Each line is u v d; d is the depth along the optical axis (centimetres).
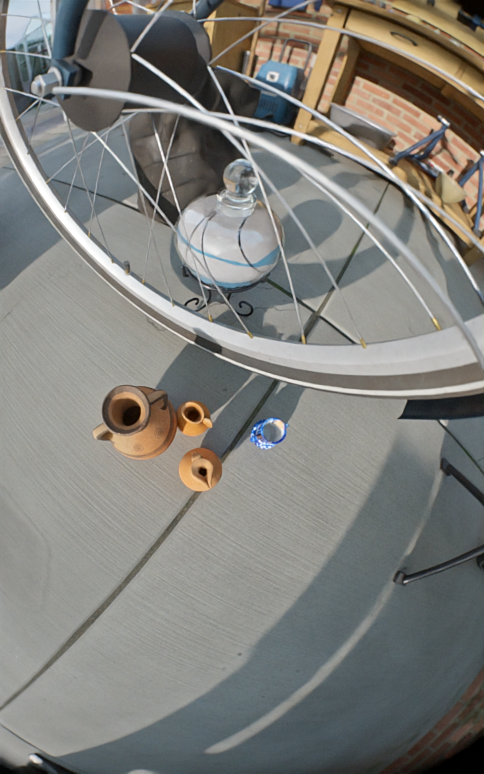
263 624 27.7
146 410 24.0
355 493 37.0
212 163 37.5
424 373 14.1
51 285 43.4
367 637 26.2
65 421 35.4
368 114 74.2
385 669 21.7
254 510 34.7
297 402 41.3
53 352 38.8
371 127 64.2
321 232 58.8
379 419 42.2
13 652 16.2
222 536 32.9
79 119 9.6
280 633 27.1
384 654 23.8
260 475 36.7
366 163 7.1
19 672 13.8
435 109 44.1
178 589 29.0
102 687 17.9
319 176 6.4
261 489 35.9
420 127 60.4
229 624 27.4
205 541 32.3
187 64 7.4
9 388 35.4
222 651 25.1
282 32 44.7
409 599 29.3
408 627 26.3
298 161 6.3
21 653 16.8
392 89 50.3
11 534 27.1
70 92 5.1
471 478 40.1
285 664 24.2
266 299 47.6
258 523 34.1
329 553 33.0
